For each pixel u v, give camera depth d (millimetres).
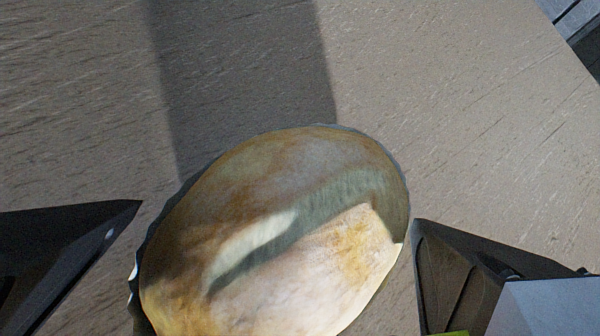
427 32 214
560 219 199
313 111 151
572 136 243
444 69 207
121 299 96
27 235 54
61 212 65
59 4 121
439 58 209
